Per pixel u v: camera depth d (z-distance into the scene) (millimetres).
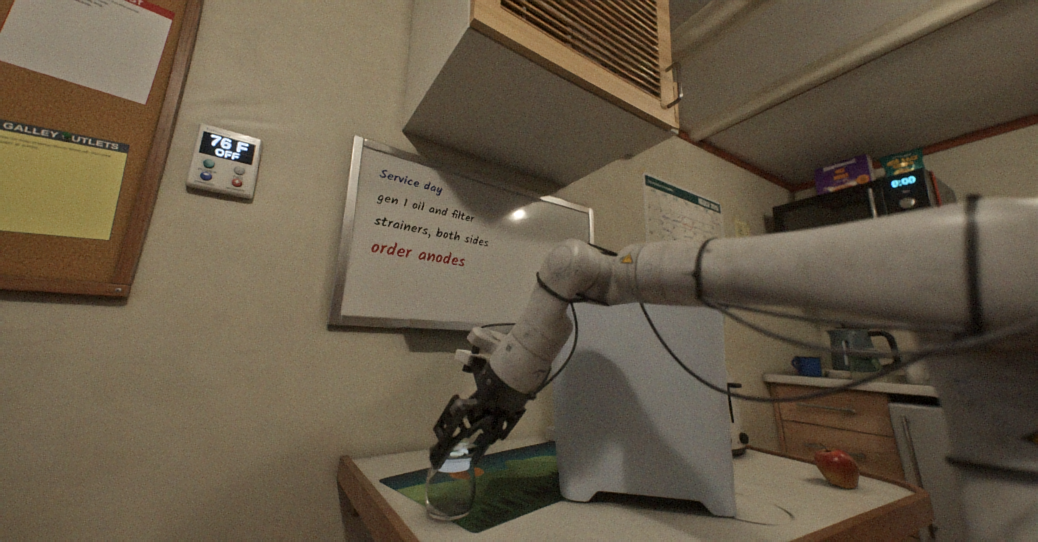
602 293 483
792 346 1887
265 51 844
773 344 1797
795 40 1258
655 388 604
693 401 596
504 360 490
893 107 1578
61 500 587
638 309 631
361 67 955
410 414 859
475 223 1032
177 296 690
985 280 238
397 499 578
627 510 566
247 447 702
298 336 772
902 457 1338
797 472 826
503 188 1103
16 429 577
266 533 697
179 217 712
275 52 855
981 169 1708
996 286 235
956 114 1622
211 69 785
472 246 1013
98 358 629
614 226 1366
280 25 872
